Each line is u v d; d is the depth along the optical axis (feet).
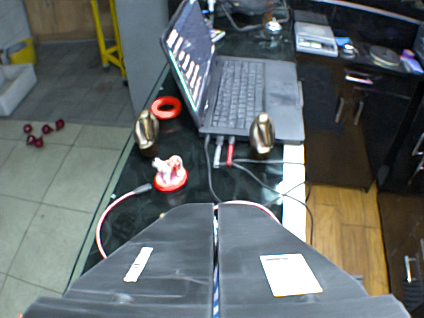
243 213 0.381
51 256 5.223
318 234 5.489
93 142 7.090
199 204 0.411
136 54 5.993
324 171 5.728
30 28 10.232
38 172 6.526
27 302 4.615
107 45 10.269
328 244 5.349
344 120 4.854
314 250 0.290
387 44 4.345
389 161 6.038
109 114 7.730
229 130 2.259
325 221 5.660
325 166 5.631
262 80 2.688
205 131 2.255
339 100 4.572
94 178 6.397
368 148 5.133
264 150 1.987
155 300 0.221
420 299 3.442
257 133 1.985
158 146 2.194
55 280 4.925
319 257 0.276
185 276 0.253
